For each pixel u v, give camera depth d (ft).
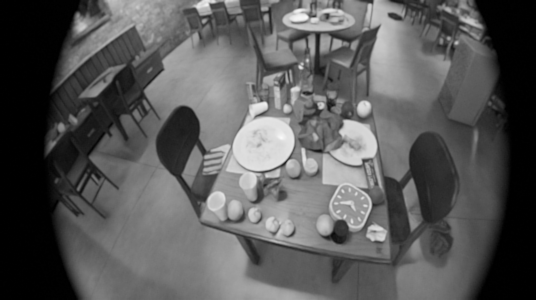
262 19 11.924
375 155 2.859
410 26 14.254
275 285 4.037
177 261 4.483
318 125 3.075
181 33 15.440
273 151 3.077
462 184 4.857
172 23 14.116
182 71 11.574
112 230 5.068
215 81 10.048
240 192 2.698
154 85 10.976
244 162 2.966
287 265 4.287
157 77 11.691
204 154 4.686
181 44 15.457
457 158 5.478
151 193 5.881
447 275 3.489
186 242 4.798
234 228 2.380
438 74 8.977
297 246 2.169
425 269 3.718
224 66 11.109
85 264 4.302
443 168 2.371
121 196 5.889
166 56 14.097
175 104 9.125
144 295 3.923
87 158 4.854
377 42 11.764
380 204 2.361
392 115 7.098
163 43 13.570
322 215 2.187
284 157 2.942
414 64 9.697
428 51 10.901
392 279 3.760
